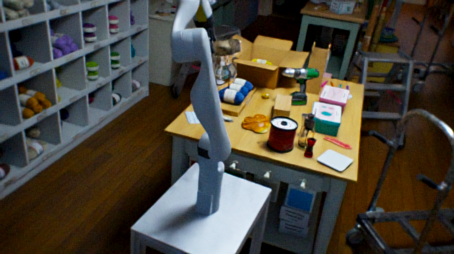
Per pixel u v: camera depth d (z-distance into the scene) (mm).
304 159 1819
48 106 2711
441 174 3288
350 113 2316
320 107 2145
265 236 2107
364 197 2898
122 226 2396
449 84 5251
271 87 2513
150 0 4347
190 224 1450
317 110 2106
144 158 3042
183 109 3844
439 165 3411
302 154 1856
